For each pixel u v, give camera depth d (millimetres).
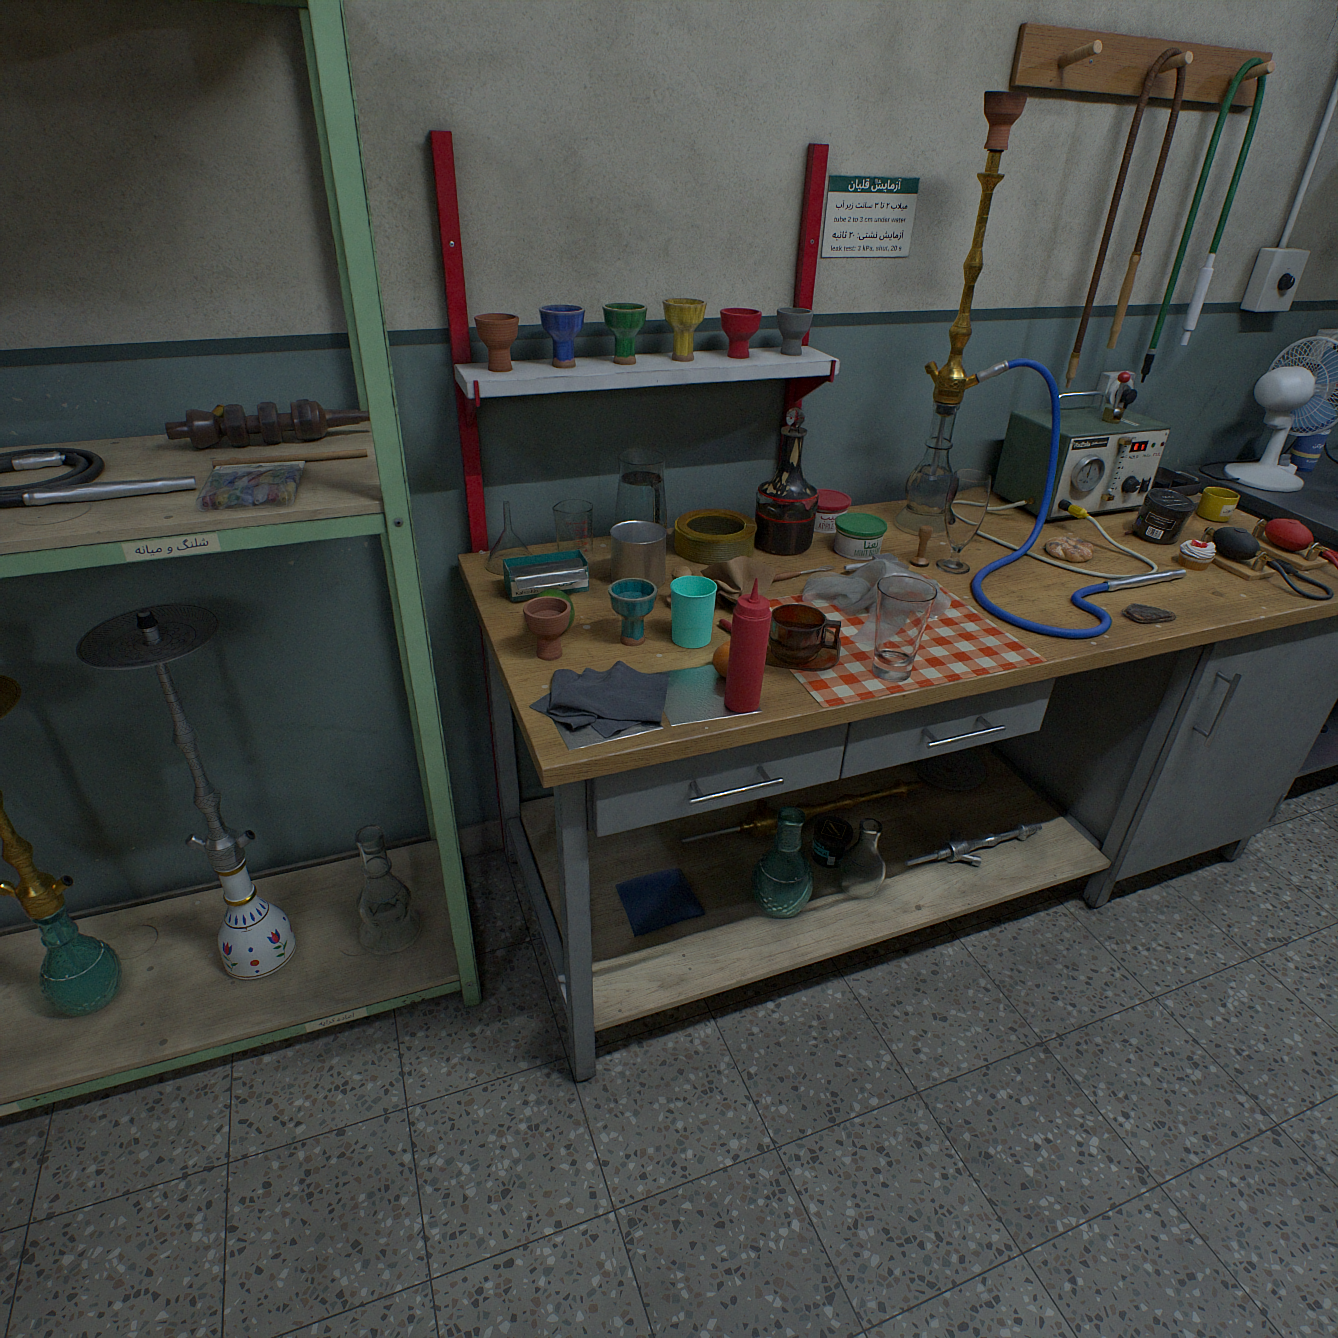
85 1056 1504
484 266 1452
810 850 1927
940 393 1708
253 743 1745
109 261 1260
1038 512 1918
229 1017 1584
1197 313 1980
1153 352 1993
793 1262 1361
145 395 1365
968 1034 1724
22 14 1091
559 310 1487
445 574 1712
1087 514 1828
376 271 1014
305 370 1433
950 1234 1403
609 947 1681
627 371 1486
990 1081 1638
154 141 1208
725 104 1459
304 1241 1359
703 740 1213
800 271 1640
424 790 1917
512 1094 1584
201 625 1364
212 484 1161
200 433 1282
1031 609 1566
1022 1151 1524
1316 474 2299
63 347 1292
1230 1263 1374
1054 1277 1352
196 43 1171
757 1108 1578
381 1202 1414
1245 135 1798
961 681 1353
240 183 1271
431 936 1761
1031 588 1640
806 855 1913
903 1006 1775
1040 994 1810
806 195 1575
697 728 1221
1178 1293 1336
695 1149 1510
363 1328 1262
